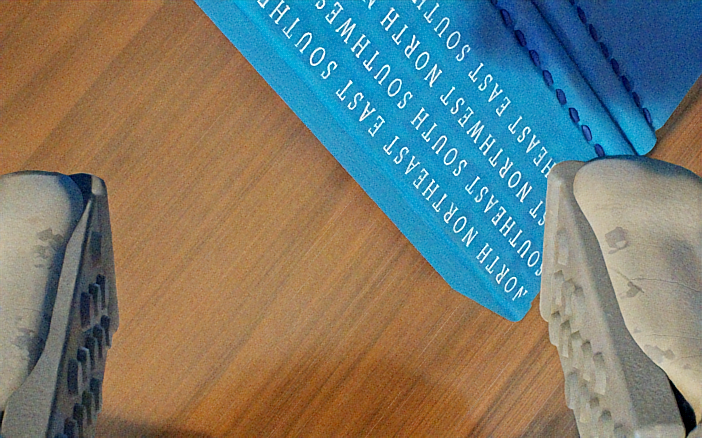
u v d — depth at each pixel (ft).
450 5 0.918
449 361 1.121
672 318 0.437
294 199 0.984
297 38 0.859
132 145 0.898
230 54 0.917
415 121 0.932
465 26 0.931
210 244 0.956
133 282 0.930
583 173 0.493
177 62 0.897
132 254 0.923
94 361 0.466
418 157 0.944
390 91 0.912
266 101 0.945
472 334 1.126
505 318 1.141
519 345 1.161
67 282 0.457
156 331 0.953
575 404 0.471
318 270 1.016
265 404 1.027
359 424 1.087
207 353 0.983
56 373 0.426
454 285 1.074
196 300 0.964
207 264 0.959
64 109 0.863
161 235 0.931
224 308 0.979
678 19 1.044
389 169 0.934
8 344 0.430
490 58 0.952
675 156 1.197
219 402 1.003
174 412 0.983
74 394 0.436
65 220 0.476
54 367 0.428
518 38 0.961
